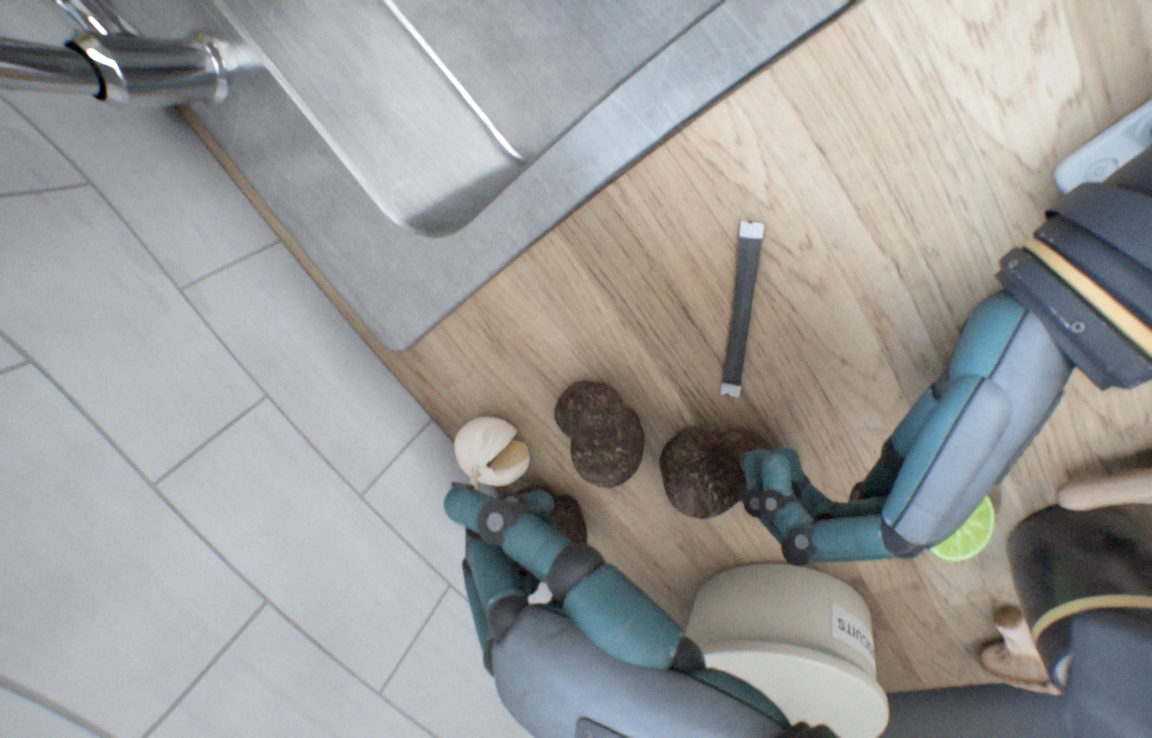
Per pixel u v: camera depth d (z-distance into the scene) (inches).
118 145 12.01
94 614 8.50
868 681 11.71
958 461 5.68
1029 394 5.30
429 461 16.39
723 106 8.97
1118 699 2.15
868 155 8.45
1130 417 8.88
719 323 11.55
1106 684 2.19
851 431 11.74
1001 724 14.20
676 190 10.24
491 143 17.40
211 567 10.50
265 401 13.06
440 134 15.64
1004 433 5.60
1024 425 5.50
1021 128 7.19
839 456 12.25
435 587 14.73
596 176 10.52
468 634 14.85
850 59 7.68
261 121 12.79
